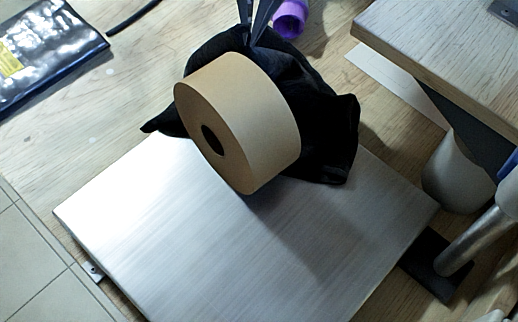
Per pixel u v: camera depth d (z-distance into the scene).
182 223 0.493
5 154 0.582
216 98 0.410
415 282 0.517
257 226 0.493
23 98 0.619
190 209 0.501
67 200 0.502
